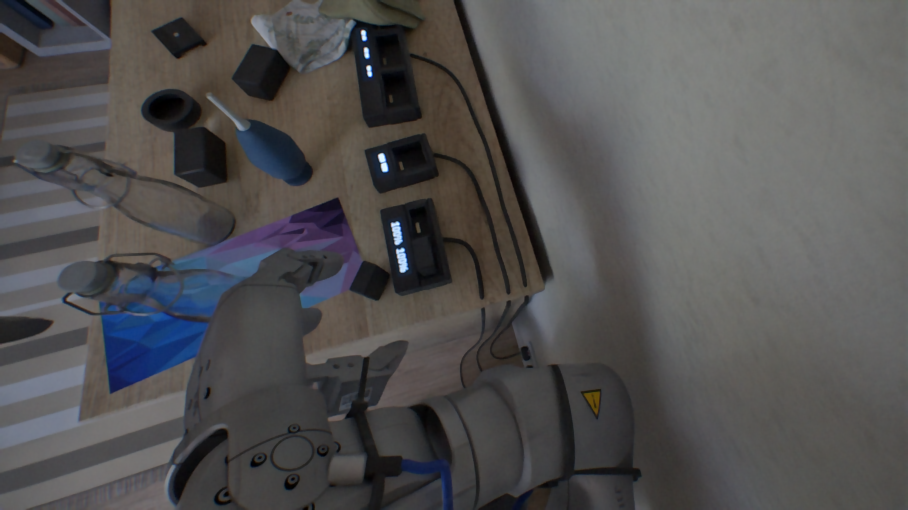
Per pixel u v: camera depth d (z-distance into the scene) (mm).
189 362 420
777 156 115
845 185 98
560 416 201
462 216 495
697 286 173
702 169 149
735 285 148
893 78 84
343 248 472
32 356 1206
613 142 220
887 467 109
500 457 178
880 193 91
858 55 89
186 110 503
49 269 1299
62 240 1334
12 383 1179
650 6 155
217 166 484
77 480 1101
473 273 469
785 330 129
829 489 131
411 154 515
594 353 382
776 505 161
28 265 1301
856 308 104
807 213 110
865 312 102
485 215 497
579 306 394
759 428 157
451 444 168
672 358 216
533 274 472
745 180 129
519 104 427
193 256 461
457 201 502
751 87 117
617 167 223
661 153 174
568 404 202
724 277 153
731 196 137
